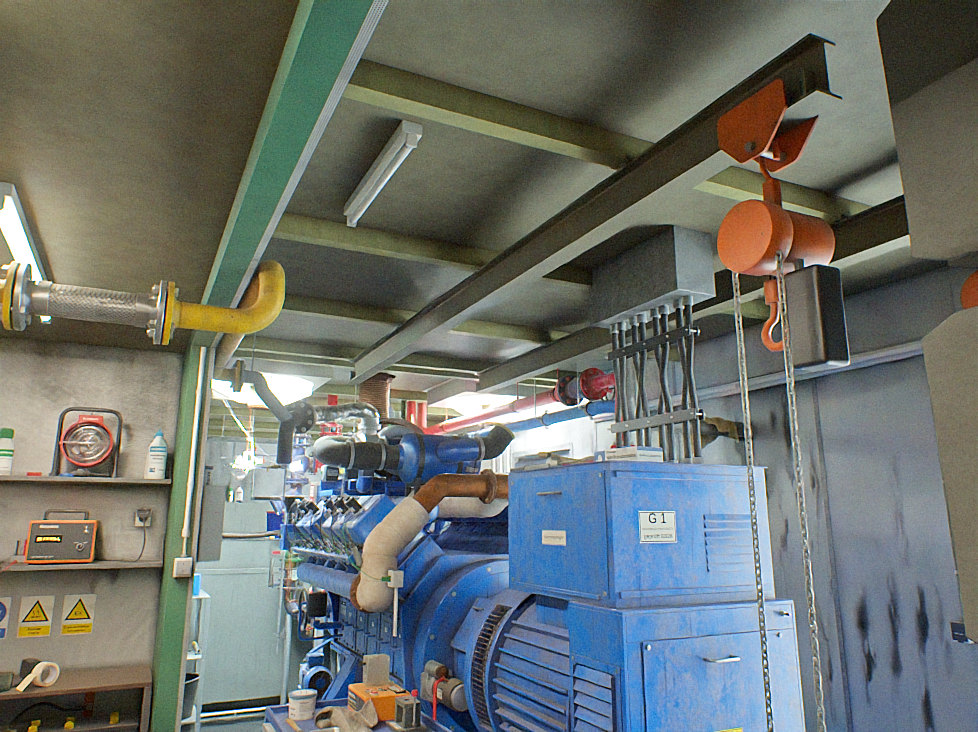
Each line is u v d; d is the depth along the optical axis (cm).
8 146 166.1
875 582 328.8
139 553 346.7
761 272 155.1
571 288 346.0
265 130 144.3
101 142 164.2
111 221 207.9
